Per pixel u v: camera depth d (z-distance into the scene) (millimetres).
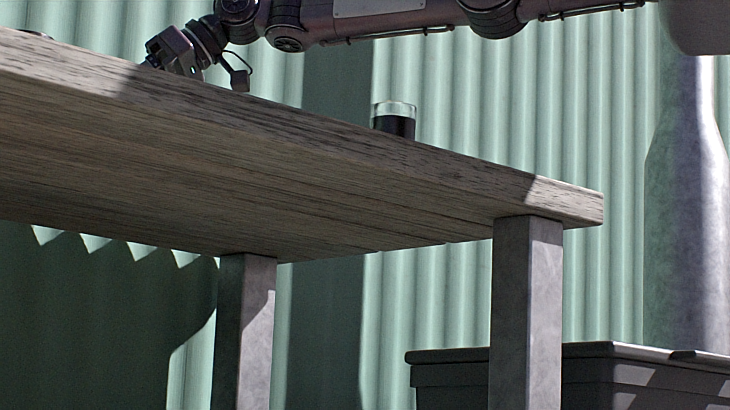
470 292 2480
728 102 3117
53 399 1876
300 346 2197
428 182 1497
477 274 2492
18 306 1855
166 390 2012
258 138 1341
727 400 1984
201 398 2040
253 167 1463
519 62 2631
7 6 1910
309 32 1950
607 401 1808
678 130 2368
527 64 2668
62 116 1289
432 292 2406
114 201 1677
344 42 1956
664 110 2409
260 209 1686
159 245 1980
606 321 2736
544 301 1630
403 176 1474
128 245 1991
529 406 1590
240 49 2186
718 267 2309
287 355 2163
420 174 1484
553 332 1634
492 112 2557
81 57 1212
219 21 1965
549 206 1625
